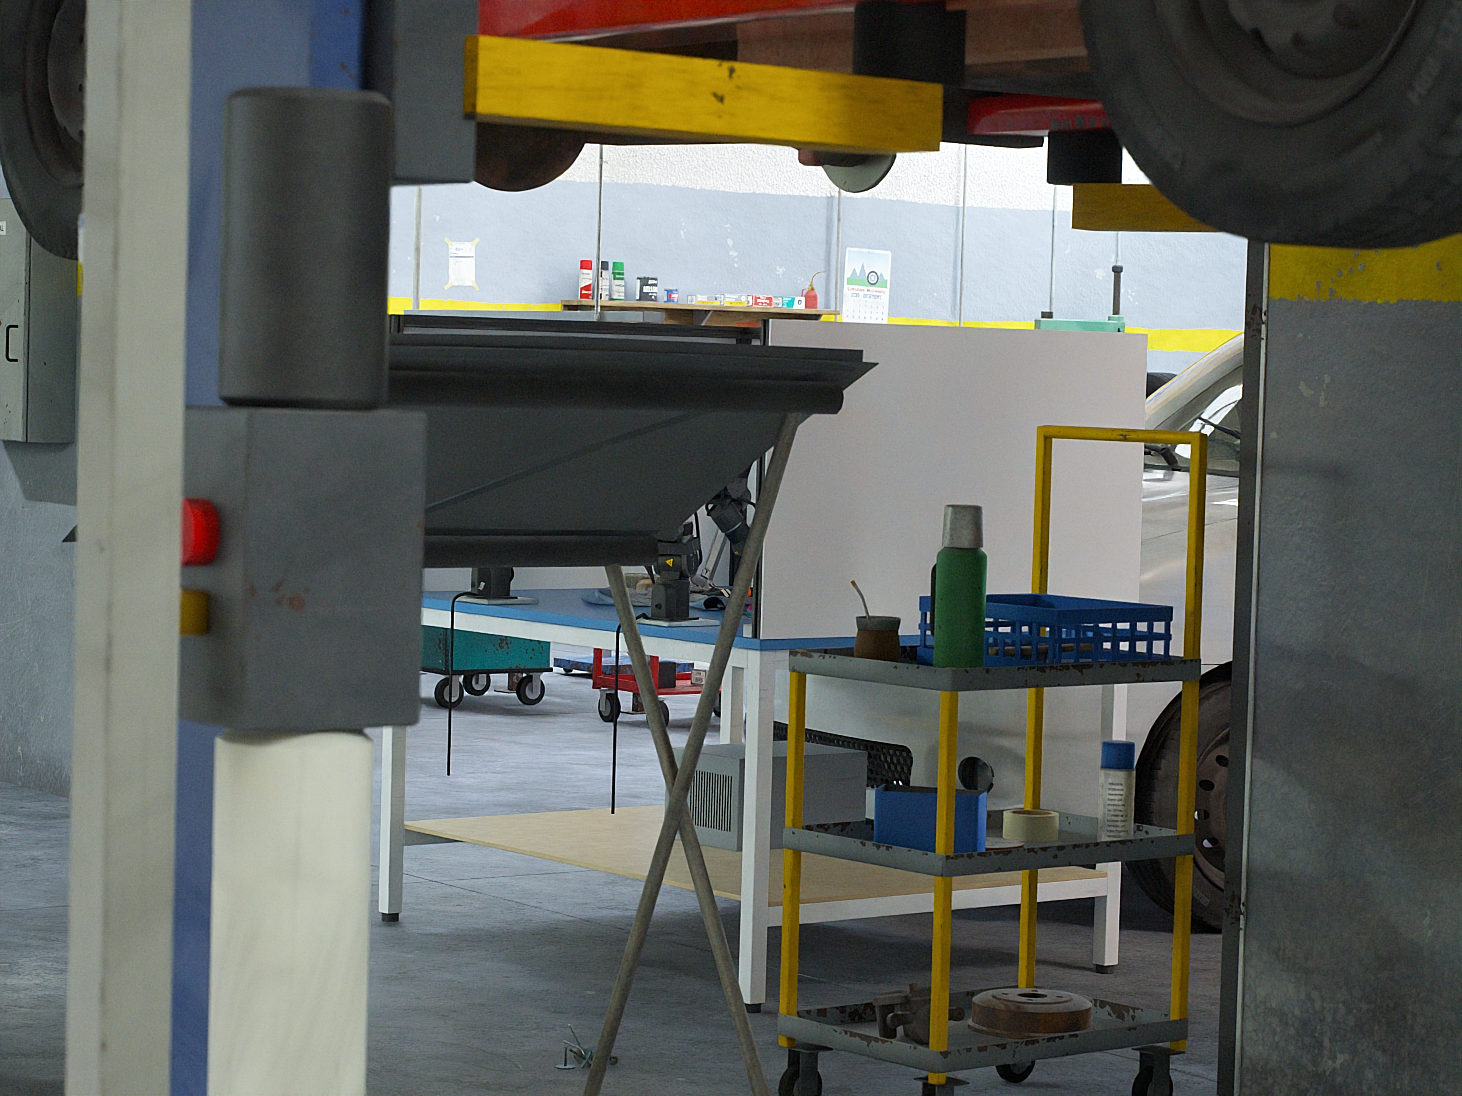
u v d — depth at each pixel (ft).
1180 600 28.901
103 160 8.931
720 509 26.649
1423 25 10.298
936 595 21.336
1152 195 18.431
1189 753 21.912
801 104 11.975
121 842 8.981
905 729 29.497
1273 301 22.217
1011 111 18.746
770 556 24.892
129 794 8.986
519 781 38.434
